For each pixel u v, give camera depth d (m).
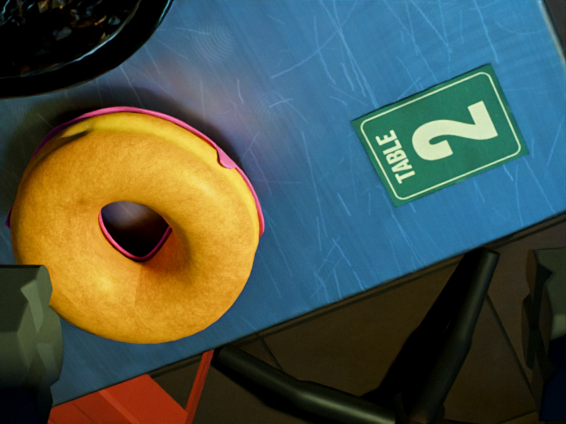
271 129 0.432
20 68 0.324
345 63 0.415
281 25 0.407
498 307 1.421
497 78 0.417
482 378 1.490
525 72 0.415
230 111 0.428
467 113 0.425
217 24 0.408
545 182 0.442
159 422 0.958
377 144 0.434
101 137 0.400
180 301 0.430
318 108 0.426
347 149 0.436
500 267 1.386
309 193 0.447
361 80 0.419
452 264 1.385
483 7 0.401
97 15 0.329
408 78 0.418
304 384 1.419
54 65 0.316
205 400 1.520
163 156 0.400
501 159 0.436
